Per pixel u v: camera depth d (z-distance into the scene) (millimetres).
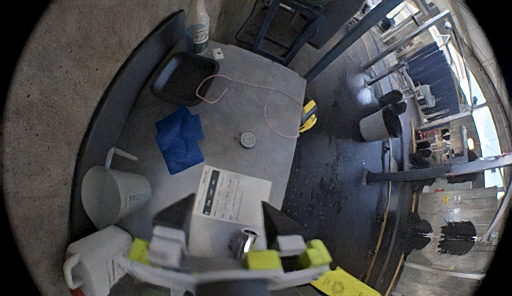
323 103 1746
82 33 72
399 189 2239
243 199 395
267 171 430
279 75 504
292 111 492
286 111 484
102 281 107
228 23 875
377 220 1826
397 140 2470
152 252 69
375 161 1970
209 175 378
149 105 351
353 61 2352
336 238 1506
